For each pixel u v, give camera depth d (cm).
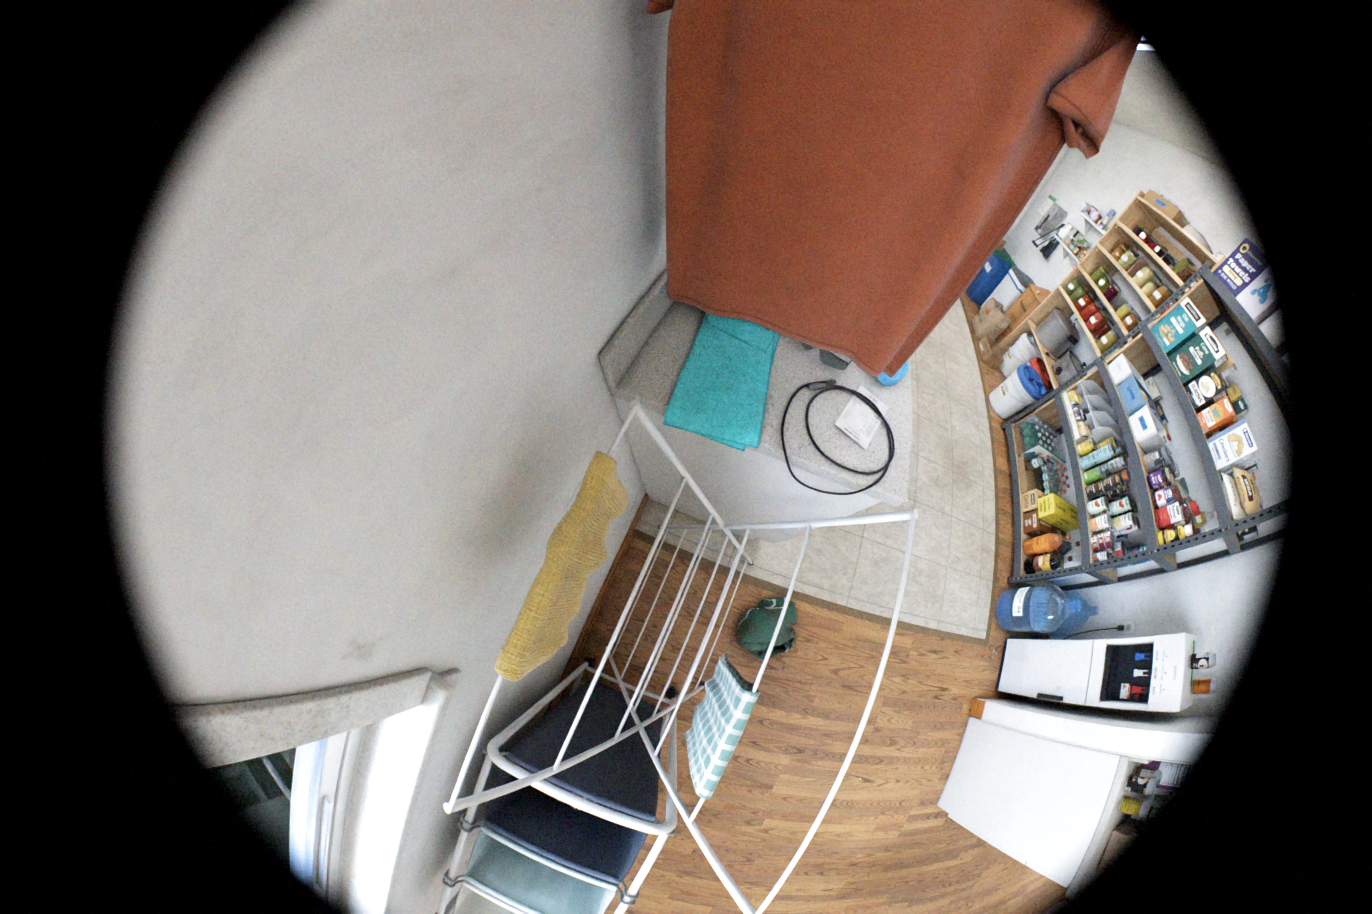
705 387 57.9
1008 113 9.9
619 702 82.8
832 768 86.4
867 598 123.8
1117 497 79.8
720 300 43.5
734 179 27.2
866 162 20.4
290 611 9.7
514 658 23.8
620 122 26.7
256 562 7.5
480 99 12.1
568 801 29.6
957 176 17.5
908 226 24.6
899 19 8.1
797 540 135.3
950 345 208.3
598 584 107.5
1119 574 69.7
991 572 128.2
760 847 66.4
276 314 7.4
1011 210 17.4
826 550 133.7
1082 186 104.4
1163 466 48.0
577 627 97.7
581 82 18.4
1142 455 61.3
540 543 52.9
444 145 12.4
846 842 64.2
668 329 64.5
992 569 129.0
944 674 104.4
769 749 92.2
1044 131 9.7
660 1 11.8
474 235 19.4
